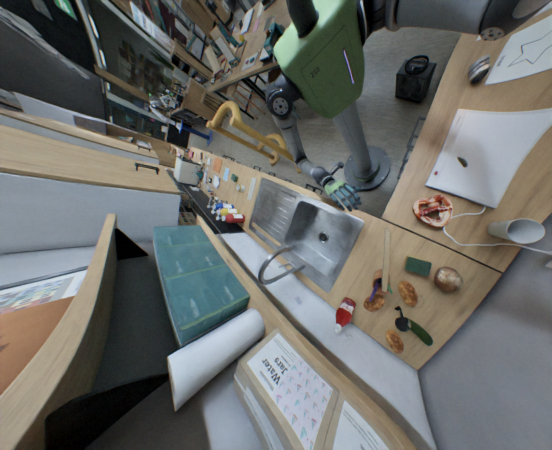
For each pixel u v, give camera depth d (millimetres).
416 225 525
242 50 1291
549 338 247
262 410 217
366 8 278
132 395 213
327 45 311
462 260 440
